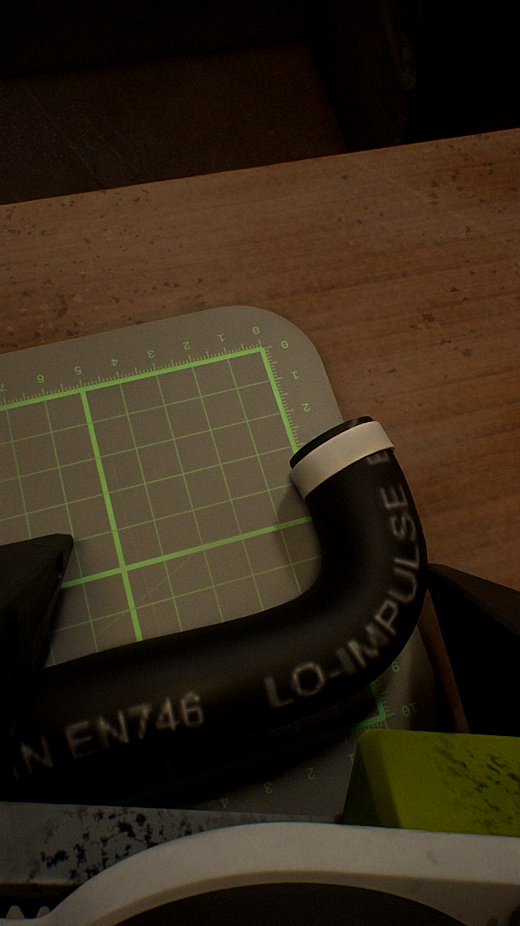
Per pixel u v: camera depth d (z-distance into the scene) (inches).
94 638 6.07
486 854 2.46
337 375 7.30
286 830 2.43
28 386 6.86
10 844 2.87
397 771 2.82
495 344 7.56
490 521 6.85
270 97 49.43
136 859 2.46
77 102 48.08
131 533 6.42
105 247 7.66
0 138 46.53
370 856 2.38
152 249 7.69
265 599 6.29
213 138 47.75
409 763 2.87
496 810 2.68
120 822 3.04
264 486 6.67
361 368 7.35
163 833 3.01
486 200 8.25
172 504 6.54
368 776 2.85
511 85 28.20
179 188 8.01
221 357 7.12
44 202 7.81
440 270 7.85
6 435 6.67
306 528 6.55
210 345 7.16
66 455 6.64
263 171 8.18
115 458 6.66
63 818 3.03
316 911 2.21
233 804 5.69
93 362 7.00
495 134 8.63
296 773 5.80
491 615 4.73
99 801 5.63
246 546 6.45
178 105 48.58
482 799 2.73
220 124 48.23
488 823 2.61
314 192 8.12
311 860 2.33
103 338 7.11
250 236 7.84
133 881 2.38
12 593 4.13
